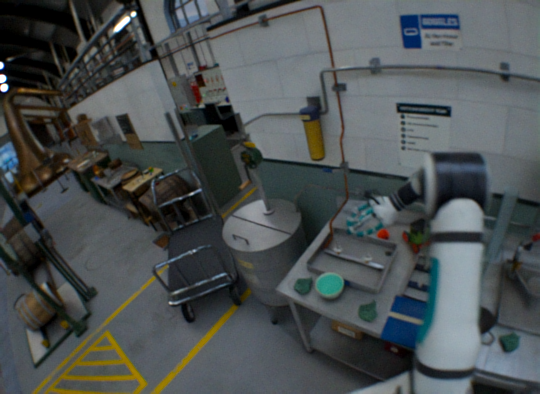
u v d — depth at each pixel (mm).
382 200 773
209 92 6548
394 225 1446
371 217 768
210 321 2238
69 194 6478
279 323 2076
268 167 1909
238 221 1773
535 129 739
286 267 1633
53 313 2476
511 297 871
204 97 6787
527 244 802
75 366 2018
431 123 1045
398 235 1379
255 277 1681
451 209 315
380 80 1076
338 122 1350
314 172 1673
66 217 5137
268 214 1749
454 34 756
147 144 3415
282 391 1614
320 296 1210
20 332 2491
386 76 1048
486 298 928
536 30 504
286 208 1758
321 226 1949
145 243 3477
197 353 1996
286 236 1539
